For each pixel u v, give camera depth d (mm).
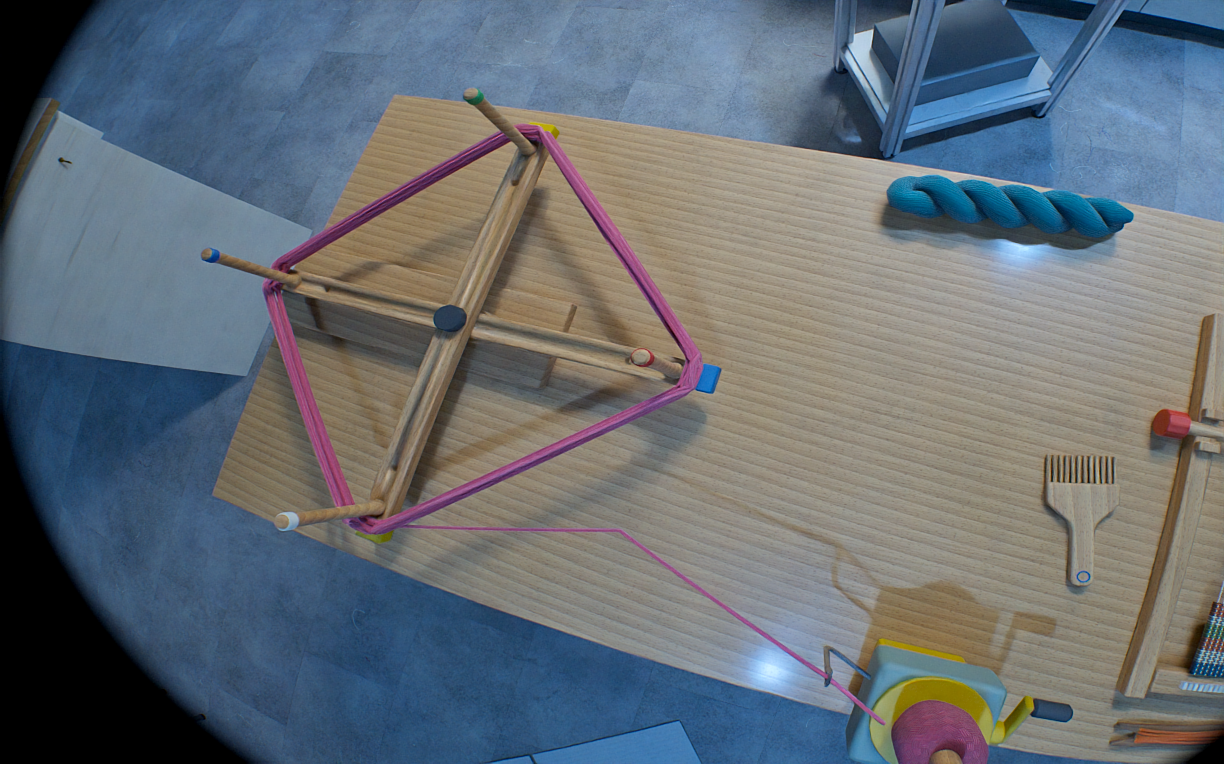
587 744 1342
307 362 742
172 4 2335
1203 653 494
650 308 697
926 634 568
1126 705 519
